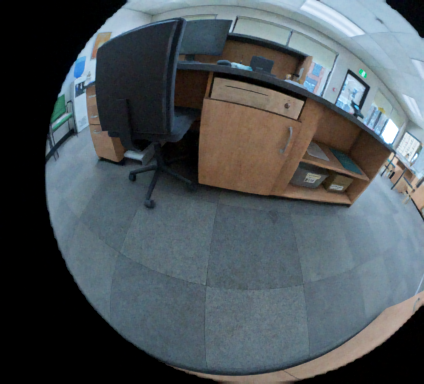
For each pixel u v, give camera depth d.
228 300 0.397
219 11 1.326
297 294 0.470
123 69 0.179
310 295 0.466
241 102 0.532
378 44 0.839
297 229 0.817
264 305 0.407
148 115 0.330
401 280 0.406
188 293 0.364
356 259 0.674
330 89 2.634
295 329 0.295
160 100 0.308
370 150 0.938
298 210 0.955
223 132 0.613
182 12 1.106
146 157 0.835
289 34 1.860
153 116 0.338
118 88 0.215
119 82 0.203
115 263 0.271
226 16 1.457
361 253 0.720
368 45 1.104
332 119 1.006
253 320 0.333
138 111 0.307
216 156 0.695
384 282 0.461
